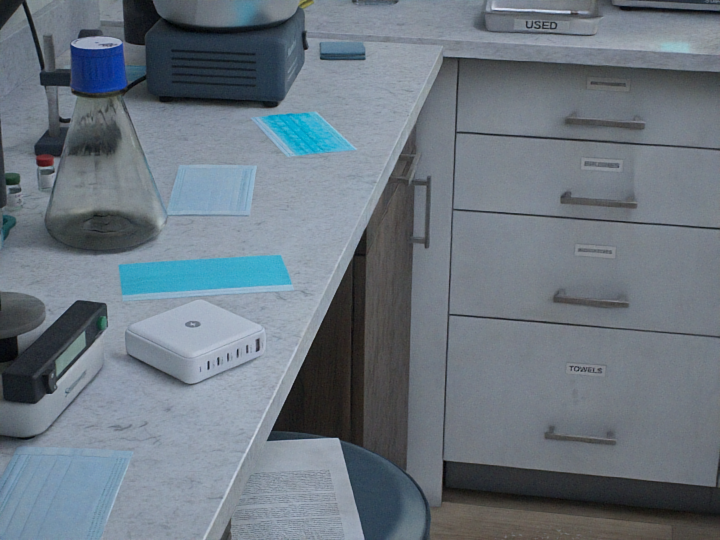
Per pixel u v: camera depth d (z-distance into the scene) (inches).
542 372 108.23
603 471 110.44
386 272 92.05
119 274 63.64
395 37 99.07
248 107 85.55
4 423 50.14
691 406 107.29
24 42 89.07
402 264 99.34
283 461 76.33
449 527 111.40
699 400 107.02
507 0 105.39
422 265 106.63
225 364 55.21
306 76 91.49
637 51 96.77
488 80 100.75
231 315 57.16
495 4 105.56
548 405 109.15
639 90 99.31
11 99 86.33
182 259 65.21
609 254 103.95
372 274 86.34
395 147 79.95
